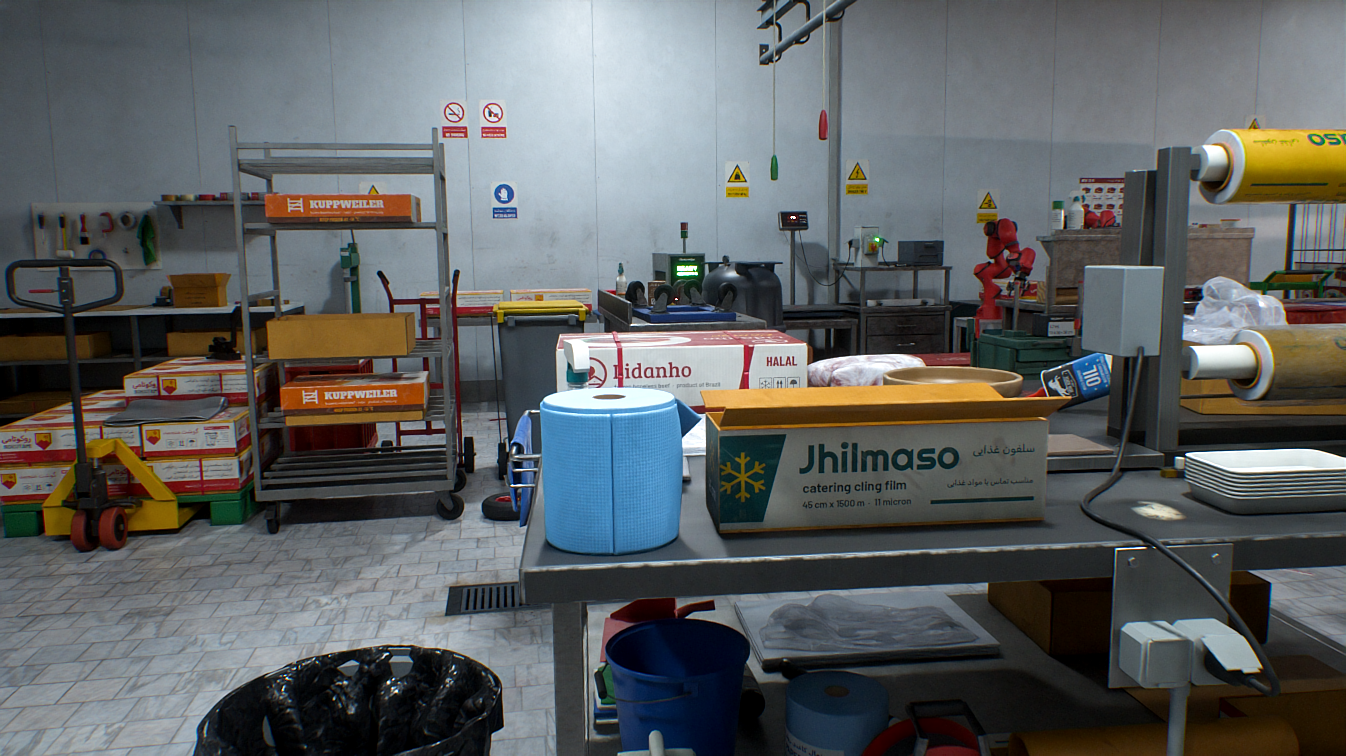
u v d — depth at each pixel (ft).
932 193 27.482
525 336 17.059
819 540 4.427
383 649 5.603
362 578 12.262
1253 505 4.727
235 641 10.342
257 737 5.160
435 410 14.955
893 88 26.890
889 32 26.665
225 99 23.989
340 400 13.869
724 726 6.065
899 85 26.908
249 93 24.065
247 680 9.403
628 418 4.172
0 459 14.015
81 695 9.131
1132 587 4.367
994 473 4.647
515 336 17.028
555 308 17.059
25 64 23.134
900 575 4.269
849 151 26.905
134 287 24.186
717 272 20.149
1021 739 5.222
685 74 25.856
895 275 27.609
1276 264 29.692
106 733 8.405
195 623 10.855
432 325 23.259
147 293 24.256
